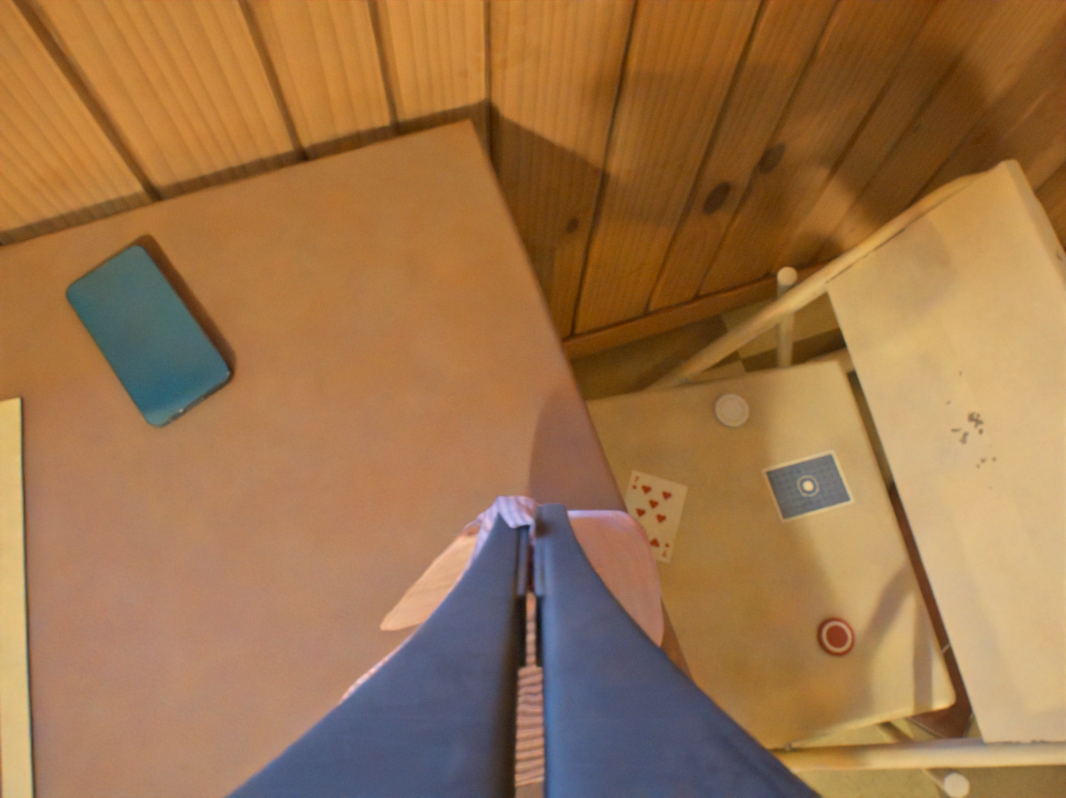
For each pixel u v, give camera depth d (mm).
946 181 1242
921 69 915
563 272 1094
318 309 625
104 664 532
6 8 492
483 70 689
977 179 611
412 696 78
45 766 509
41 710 521
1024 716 582
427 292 632
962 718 1198
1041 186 1401
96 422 589
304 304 626
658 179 951
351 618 546
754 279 1356
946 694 802
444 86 691
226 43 575
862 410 1375
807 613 827
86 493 571
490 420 596
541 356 615
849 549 851
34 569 552
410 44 635
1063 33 943
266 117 655
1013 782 1175
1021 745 585
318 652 538
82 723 519
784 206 1134
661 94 801
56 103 570
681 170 950
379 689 79
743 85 833
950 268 632
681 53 753
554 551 109
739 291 1354
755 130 922
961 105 1028
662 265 1199
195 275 633
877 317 695
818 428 897
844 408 906
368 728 73
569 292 1159
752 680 803
